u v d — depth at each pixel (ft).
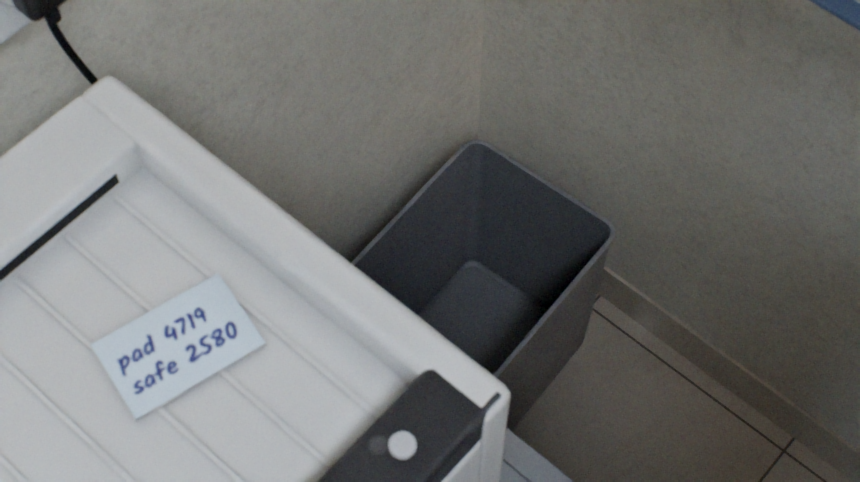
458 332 5.813
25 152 2.685
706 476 5.483
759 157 4.385
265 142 4.237
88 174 2.658
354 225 5.231
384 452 2.345
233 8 3.628
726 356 5.498
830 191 4.244
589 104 4.900
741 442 5.561
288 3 3.837
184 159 2.669
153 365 2.525
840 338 4.810
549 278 5.633
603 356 5.767
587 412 5.631
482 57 5.214
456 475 2.452
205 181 2.641
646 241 5.320
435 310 5.869
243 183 2.643
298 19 3.936
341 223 5.117
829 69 3.844
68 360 2.545
